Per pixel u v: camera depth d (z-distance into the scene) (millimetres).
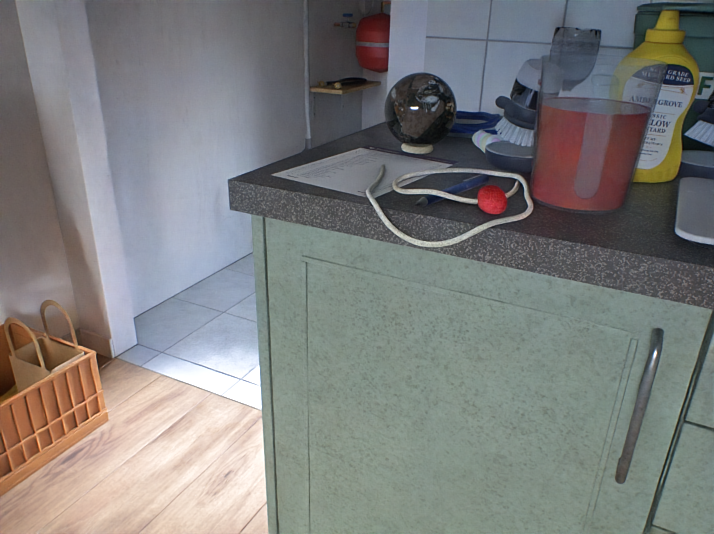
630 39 991
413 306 697
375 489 839
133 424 1697
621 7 980
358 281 719
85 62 1667
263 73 2634
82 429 1627
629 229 578
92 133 1737
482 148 836
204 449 1612
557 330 626
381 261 694
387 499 835
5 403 1401
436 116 788
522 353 655
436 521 808
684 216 561
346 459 843
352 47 3289
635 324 587
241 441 1644
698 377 579
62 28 1584
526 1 1040
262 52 2597
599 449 656
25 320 1843
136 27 1978
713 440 594
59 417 1550
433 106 783
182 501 1445
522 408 681
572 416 656
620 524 679
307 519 929
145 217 2194
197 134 2345
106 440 1634
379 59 3102
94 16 1830
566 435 668
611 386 622
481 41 1098
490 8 1071
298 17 2778
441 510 796
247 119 2603
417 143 819
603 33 1005
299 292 768
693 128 749
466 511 777
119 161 2034
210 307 2342
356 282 721
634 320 586
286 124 2879
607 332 603
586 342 617
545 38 1048
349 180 708
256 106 2640
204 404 1788
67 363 1564
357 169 754
